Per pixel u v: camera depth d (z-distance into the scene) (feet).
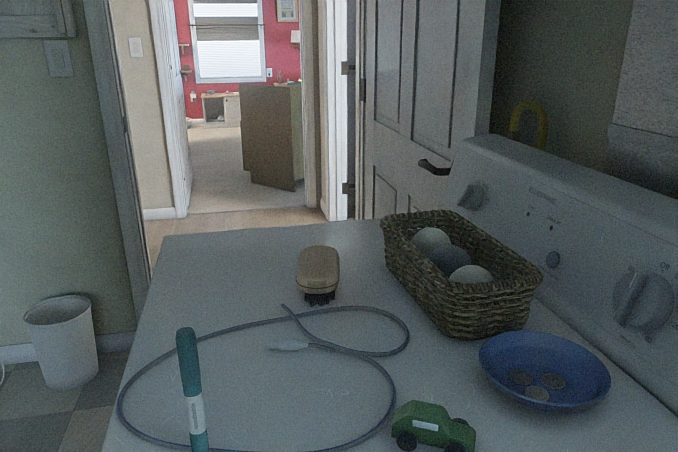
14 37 5.690
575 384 1.792
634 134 2.443
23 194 6.311
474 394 1.774
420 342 2.075
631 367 1.860
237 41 24.652
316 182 12.944
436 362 1.949
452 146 4.126
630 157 2.493
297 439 1.586
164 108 11.554
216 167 17.220
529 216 2.561
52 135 6.149
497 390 1.718
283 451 1.541
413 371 1.898
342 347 1.980
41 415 6.034
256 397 1.771
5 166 6.160
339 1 10.513
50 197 6.388
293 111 13.692
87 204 6.508
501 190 2.835
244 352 2.022
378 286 2.537
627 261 1.951
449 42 4.042
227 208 13.149
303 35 11.666
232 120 24.538
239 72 25.156
